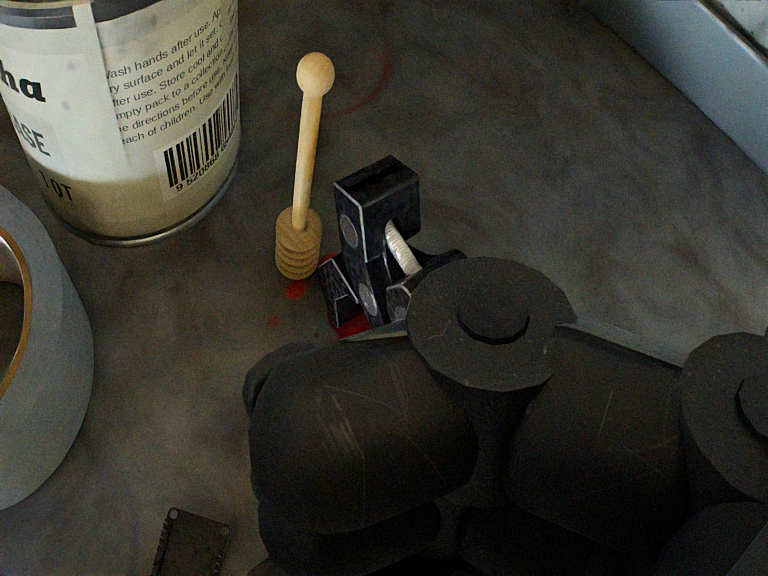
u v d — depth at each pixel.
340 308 0.247
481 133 0.328
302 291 0.264
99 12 0.158
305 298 0.263
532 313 0.052
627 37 0.394
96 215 0.235
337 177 0.295
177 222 0.259
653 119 0.367
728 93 0.361
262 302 0.258
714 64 0.357
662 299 0.303
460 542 0.065
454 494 0.055
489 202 0.307
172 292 0.252
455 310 0.052
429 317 0.052
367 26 0.349
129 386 0.230
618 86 0.374
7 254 0.210
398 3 0.365
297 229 0.245
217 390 0.237
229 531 0.209
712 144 0.371
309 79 0.175
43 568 0.191
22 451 0.178
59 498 0.204
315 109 0.189
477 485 0.053
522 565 0.061
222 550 0.203
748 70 0.341
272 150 0.295
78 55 0.167
